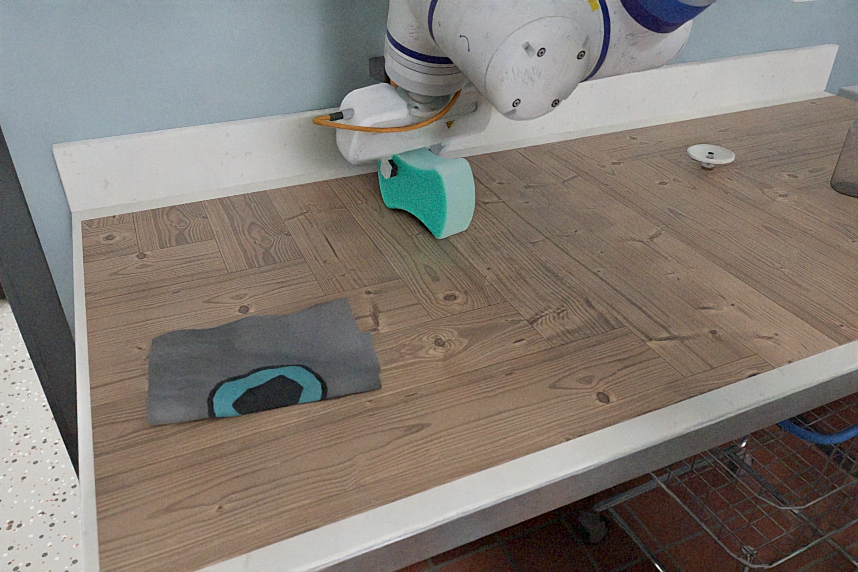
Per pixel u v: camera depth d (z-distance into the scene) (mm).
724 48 1253
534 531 1514
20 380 1919
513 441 561
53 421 1785
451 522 502
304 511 500
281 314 709
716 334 687
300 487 519
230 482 522
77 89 852
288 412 587
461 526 510
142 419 578
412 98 789
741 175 1021
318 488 518
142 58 865
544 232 865
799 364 653
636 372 636
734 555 1002
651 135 1159
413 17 678
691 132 1173
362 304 726
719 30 1227
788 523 1539
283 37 923
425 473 532
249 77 930
